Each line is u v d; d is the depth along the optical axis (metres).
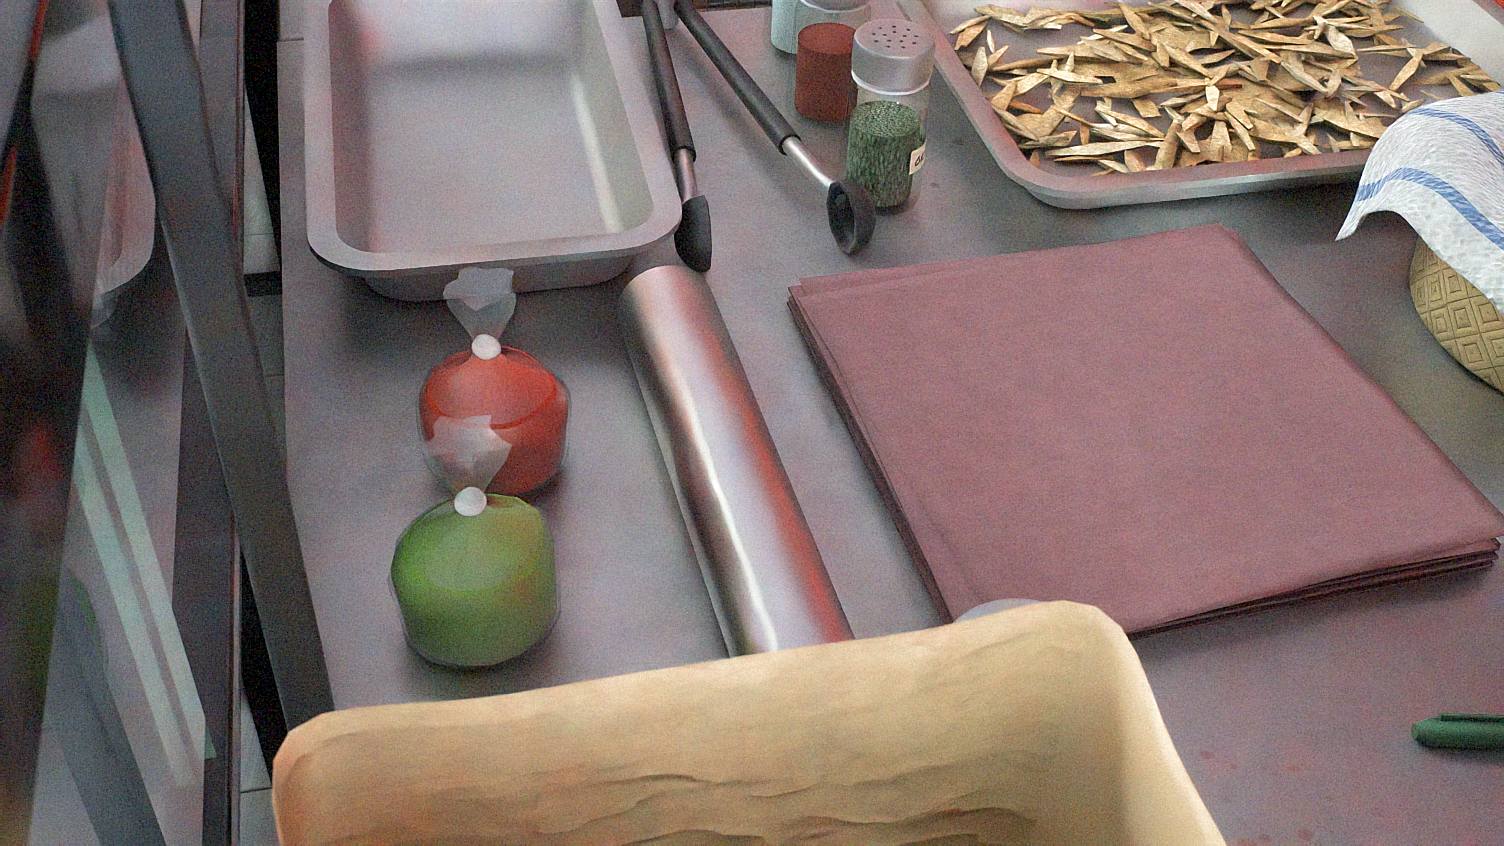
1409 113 0.777
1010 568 0.603
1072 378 0.688
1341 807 0.545
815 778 0.360
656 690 0.325
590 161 0.825
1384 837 0.536
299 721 0.429
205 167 0.314
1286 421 0.672
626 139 0.785
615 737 0.332
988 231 0.797
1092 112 0.886
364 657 0.576
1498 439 0.694
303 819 0.320
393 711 0.313
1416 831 0.539
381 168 0.813
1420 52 0.934
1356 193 0.782
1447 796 0.550
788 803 0.364
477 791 0.334
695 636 0.590
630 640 0.587
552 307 0.735
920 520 0.620
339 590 0.599
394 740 0.319
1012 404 0.673
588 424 0.675
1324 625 0.607
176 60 0.298
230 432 0.358
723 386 0.632
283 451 2.044
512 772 0.332
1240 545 0.617
